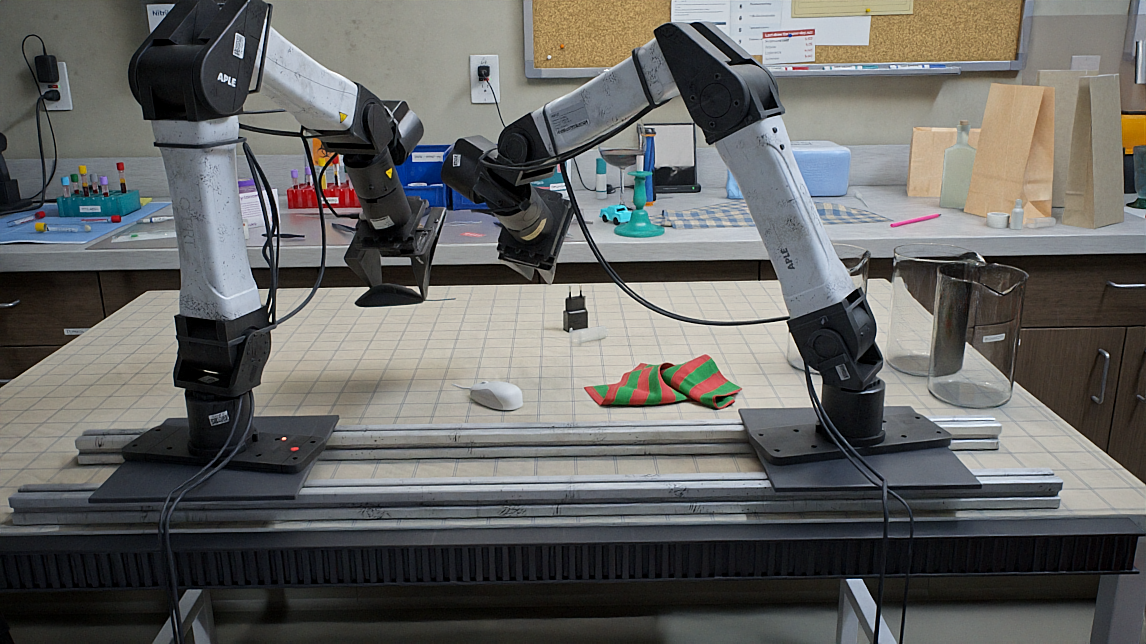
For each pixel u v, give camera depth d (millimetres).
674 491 941
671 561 919
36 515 945
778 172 958
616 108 1035
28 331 1958
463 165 1163
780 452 972
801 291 971
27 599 2232
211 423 973
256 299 989
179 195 930
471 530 932
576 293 1723
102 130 2437
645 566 920
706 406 1212
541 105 2423
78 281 1928
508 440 1072
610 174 2452
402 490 941
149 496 925
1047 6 2358
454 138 2446
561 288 1756
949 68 2327
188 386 985
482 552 913
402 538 920
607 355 1402
